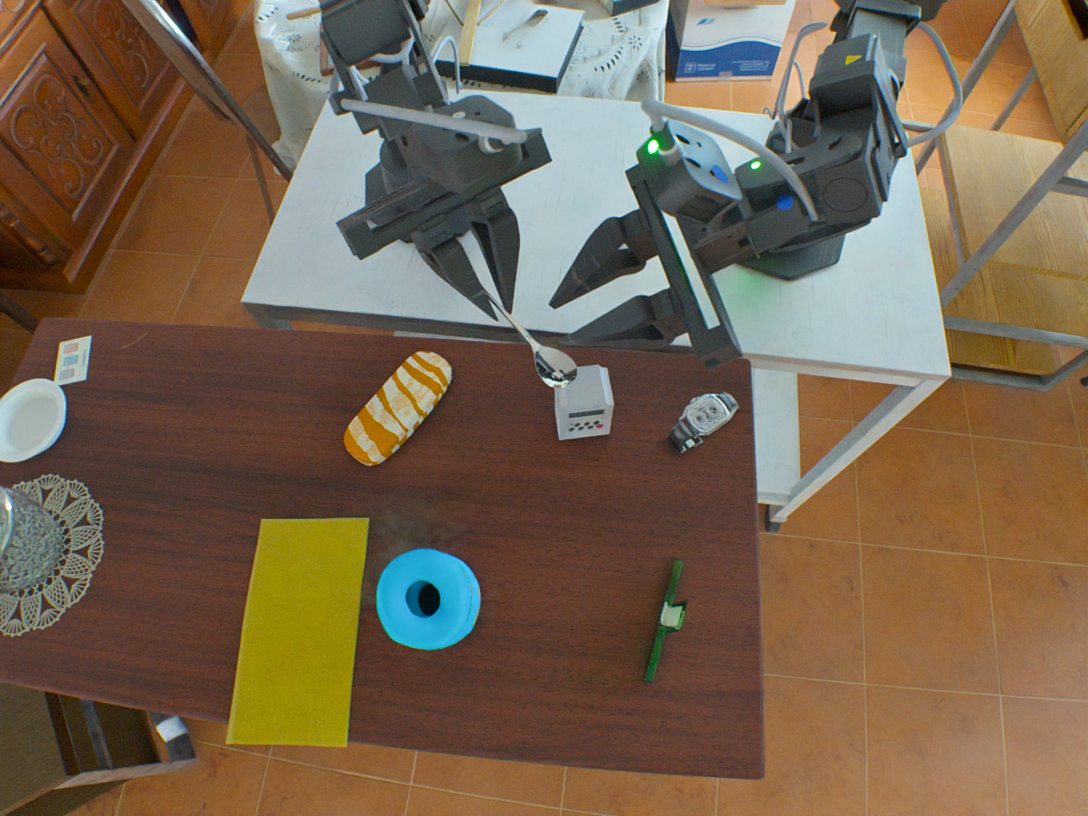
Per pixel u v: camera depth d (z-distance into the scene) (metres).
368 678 0.647
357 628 0.668
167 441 0.764
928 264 0.899
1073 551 1.516
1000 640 1.433
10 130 1.542
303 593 0.682
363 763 1.353
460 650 0.659
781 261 0.892
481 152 0.324
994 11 2.465
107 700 0.637
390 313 0.875
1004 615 1.457
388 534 0.712
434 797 1.324
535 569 0.693
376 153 1.007
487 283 0.894
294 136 1.411
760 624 0.665
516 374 0.795
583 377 0.673
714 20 2.025
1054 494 1.581
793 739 1.360
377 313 0.876
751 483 0.730
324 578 0.689
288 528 0.712
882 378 0.856
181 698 0.638
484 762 1.353
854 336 0.849
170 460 0.753
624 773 1.340
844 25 0.620
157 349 0.820
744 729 0.621
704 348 0.391
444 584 0.620
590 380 0.671
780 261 0.892
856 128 0.377
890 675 1.410
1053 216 1.373
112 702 0.637
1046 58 1.084
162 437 0.766
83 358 0.816
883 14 0.468
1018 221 1.176
